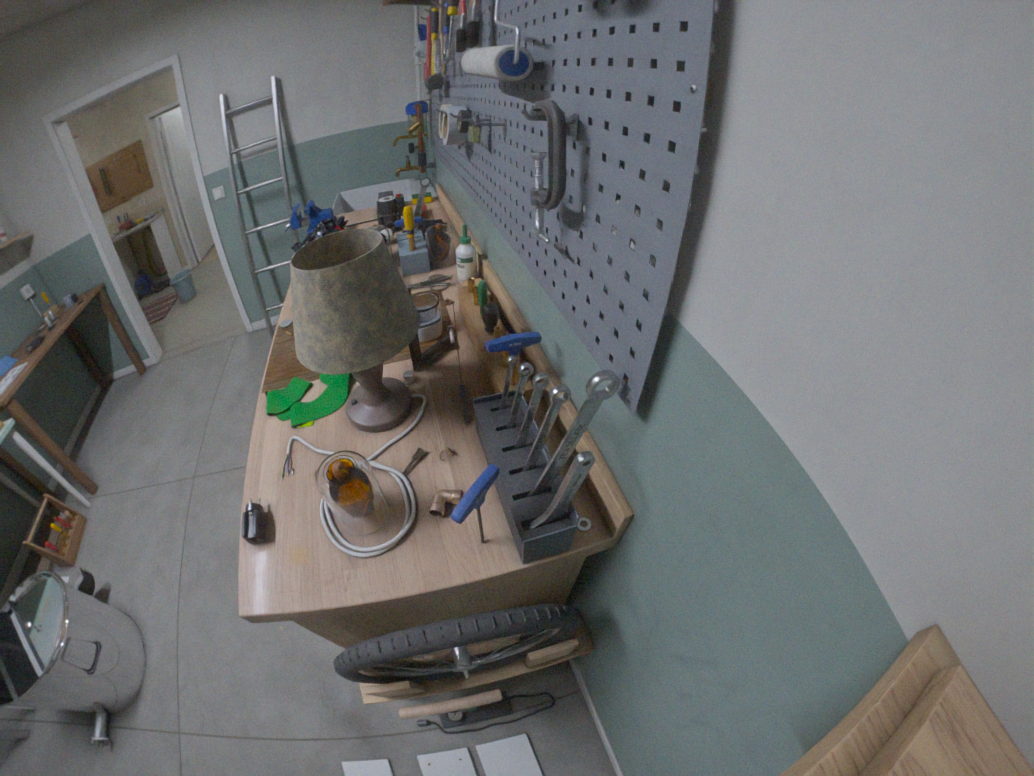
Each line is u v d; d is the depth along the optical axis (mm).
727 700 338
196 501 1510
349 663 483
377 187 2156
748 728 290
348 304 526
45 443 1062
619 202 410
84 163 2017
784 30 132
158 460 1657
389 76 1698
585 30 302
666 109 255
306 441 722
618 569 640
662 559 483
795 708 225
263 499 621
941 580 116
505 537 597
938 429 125
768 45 150
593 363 588
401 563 560
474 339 890
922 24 63
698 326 340
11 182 889
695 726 409
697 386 361
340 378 821
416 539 590
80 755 506
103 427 1795
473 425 759
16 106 689
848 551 196
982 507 96
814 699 205
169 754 647
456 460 701
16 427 1110
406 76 1731
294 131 1730
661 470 456
